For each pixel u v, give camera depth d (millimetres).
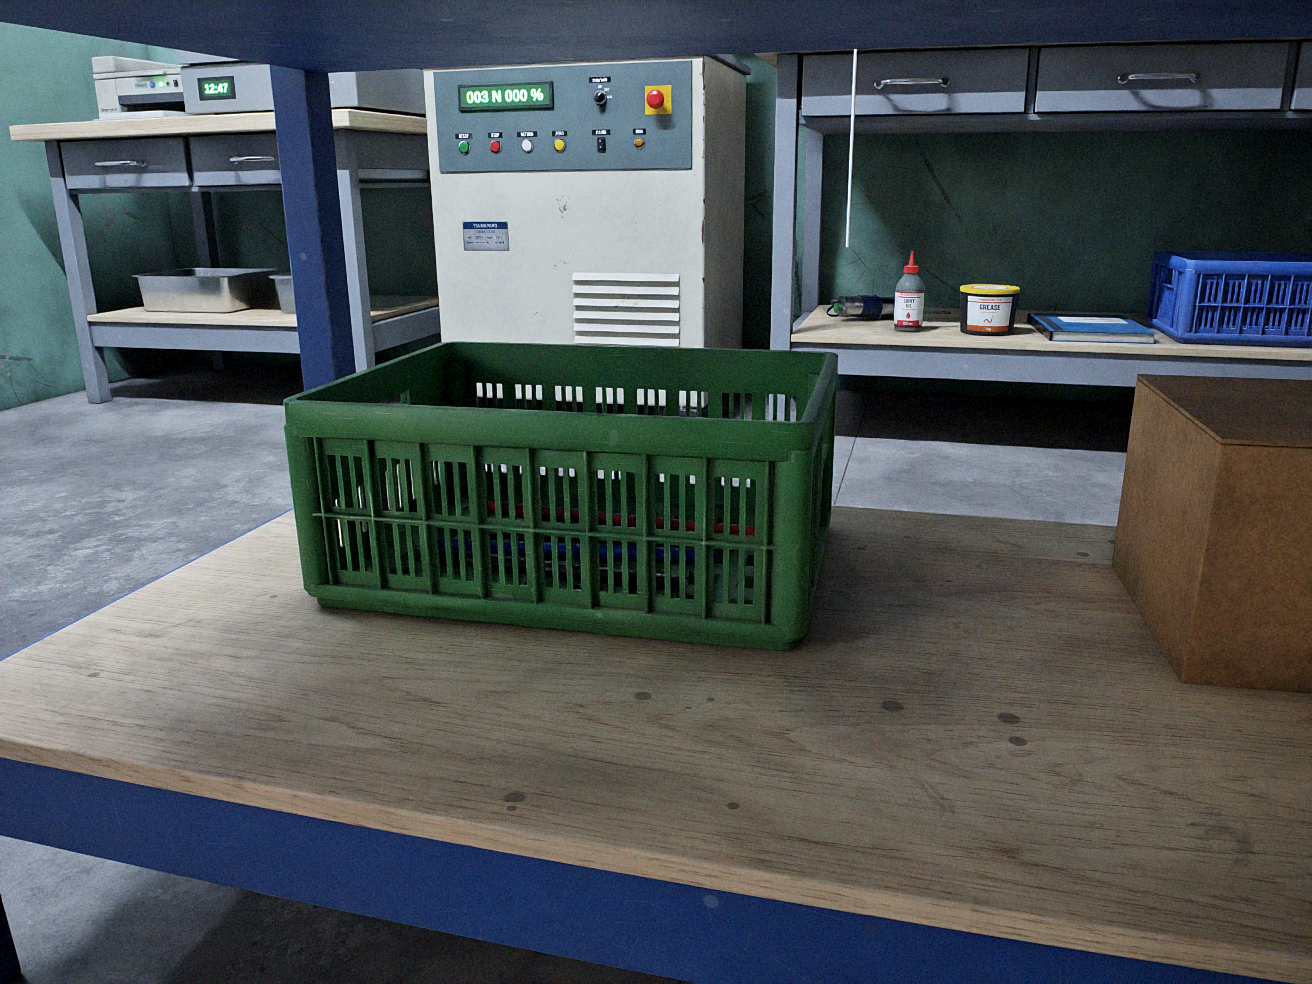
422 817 531
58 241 2805
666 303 2307
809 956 501
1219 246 2448
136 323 2638
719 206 2374
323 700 650
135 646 727
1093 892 466
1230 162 2388
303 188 1041
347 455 745
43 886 835
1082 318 2236
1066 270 2560
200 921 796
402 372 911
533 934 545
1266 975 429
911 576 844
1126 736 597
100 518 1781
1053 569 856
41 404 2742
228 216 3165
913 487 1916
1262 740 589
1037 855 492
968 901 462
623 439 682
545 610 736
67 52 2779
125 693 659
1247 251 2435
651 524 704
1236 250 2440
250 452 2215
